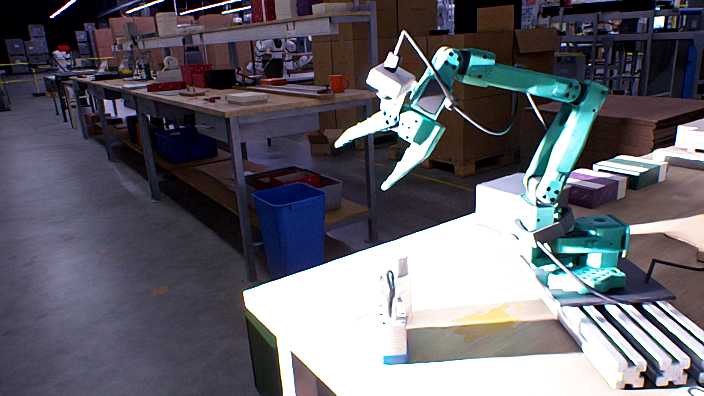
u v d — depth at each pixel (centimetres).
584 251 60.3
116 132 634.2
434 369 52.7
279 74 616.3
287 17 294.9
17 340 219.9
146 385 185.6
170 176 413.1
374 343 57.8
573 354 53.8
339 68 546.8
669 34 627.1
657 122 296.1
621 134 311.4
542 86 53.4
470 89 408.0
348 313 64.4
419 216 342.3
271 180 295.4
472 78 53.7
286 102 250.8
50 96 1529.1
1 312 245.1
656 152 123.8
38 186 481.0
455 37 399.1
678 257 74.3
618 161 112.7
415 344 57.2
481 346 56.1
